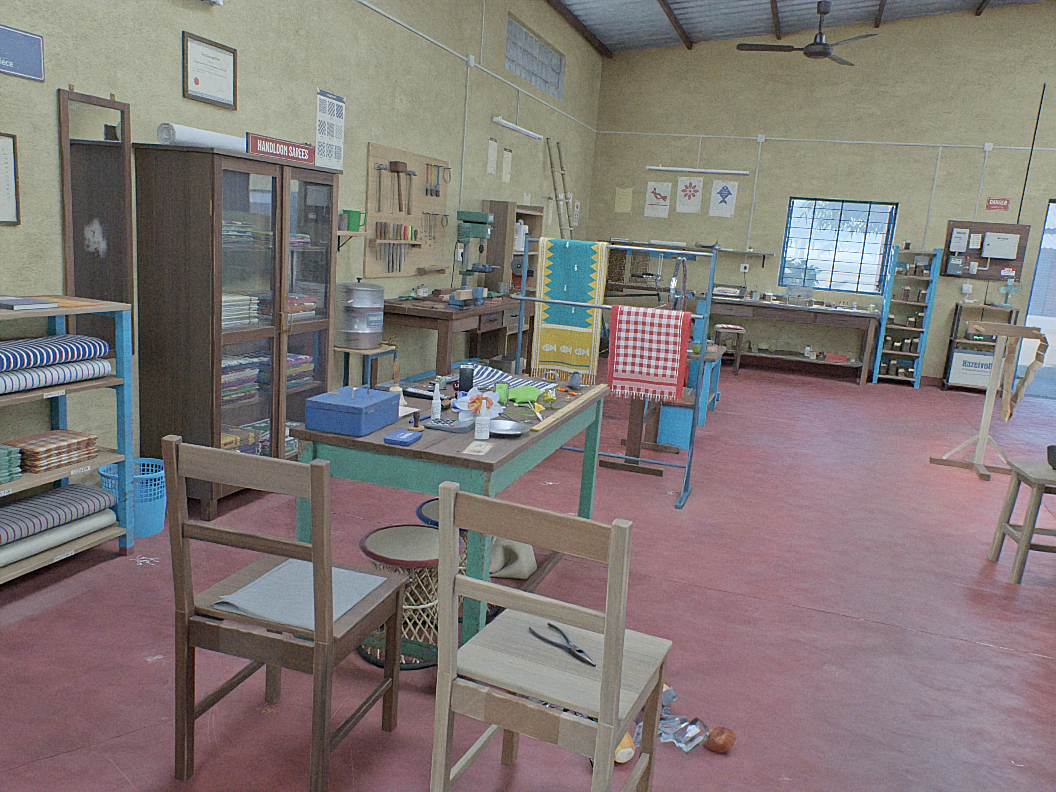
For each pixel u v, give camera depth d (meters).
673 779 2.238
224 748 2.220
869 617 3.341
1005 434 7.220
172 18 3.681
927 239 9.496
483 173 7.214
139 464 3.846
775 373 9.692
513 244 7.231
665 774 2.256
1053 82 8.894
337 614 2.026
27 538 2.984
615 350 4.527
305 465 1.797
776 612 3.314
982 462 5.870
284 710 2.406
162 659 2.624
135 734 2.251
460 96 6.568
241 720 2.345
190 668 2.034
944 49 9.150
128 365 3.219
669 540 4.011
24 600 2.934
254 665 2.321
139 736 2.243
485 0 6.775
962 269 9.345
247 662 2.643
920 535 4.388
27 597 2.957
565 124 9.228
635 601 3.308
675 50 10.006
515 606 1.700
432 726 2.385
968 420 7.730
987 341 9.196
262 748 2.231
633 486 4.835
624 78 10.240
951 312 9.541
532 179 8.438
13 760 2.116
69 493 3.229
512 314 6.471
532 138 8.274
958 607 3.511
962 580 3.814
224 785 2.080
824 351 10.031
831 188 9.719
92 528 3.215
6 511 3.003
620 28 9.191
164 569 3.261
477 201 7.172
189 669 2.031
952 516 4.763
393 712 2.332
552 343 4.839
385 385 5.104
